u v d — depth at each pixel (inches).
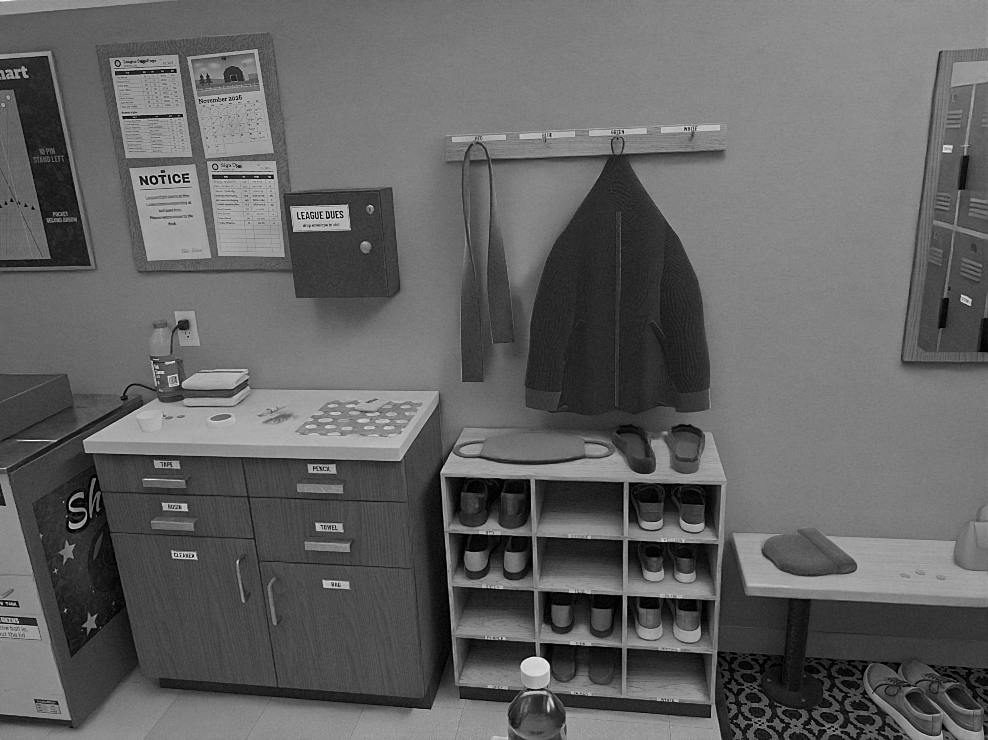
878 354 82.91
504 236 85.42
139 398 98.27
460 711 89.05
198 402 89.60
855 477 87.56
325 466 78.36
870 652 93.94
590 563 87.03
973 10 71.79
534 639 85.06
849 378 84.20
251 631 86.67
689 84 77.63
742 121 77.90
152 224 90.95
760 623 95.29
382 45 81.19
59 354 99.43
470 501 82.03
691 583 82.31
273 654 87.55
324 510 80.11
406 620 82.79
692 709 86.29
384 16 80.26
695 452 82.14
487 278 83.54
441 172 84.34
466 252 83.88
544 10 77.64
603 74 78.62
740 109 77.59
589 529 81.02
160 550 85.17
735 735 83.70
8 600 82.85
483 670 90.38
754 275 82.41
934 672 88.77
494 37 79.19
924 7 72.34
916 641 92.50
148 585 86.98
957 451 84.79
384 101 82.95
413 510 80.87
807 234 80.27
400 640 83.74
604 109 79.65
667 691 85.64
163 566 85.79
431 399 89.02
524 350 89.17
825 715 85.95
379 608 82.87
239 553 83.57
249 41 82.59
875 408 84.76
